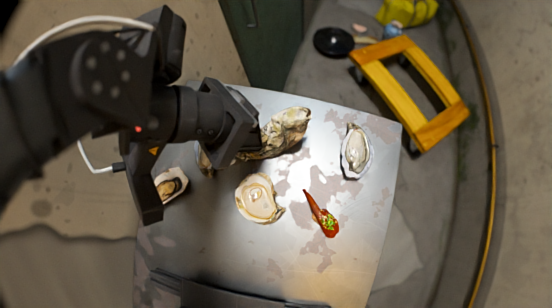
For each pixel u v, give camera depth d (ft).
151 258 0.984
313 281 0.987
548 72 1.215
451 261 3.454
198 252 1.006
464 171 3.839
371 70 3.729
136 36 0.290
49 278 0.269
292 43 3.914
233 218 1.048
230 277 0.983
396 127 1.159
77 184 0.526
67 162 0.452
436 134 3.476
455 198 3.992
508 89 2.409
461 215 3.616
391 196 1.077
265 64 2.782
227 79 1.816
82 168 0.550
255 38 2.116
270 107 1.174
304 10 3.835
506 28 2.027
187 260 0.994
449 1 4.233
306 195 1.047
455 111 3.602
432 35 5.080
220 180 1.087
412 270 3.695
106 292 0.669
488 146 3.085
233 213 1.053
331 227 0.973
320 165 1.108
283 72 3.970
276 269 0.998
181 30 0.440
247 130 0.649
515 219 2.034
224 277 0.982
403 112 3.549
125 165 0.562
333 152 1.123
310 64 4.625
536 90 1.622
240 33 1.729
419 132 3.474
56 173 0.391
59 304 0.275
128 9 0.487
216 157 0.712
